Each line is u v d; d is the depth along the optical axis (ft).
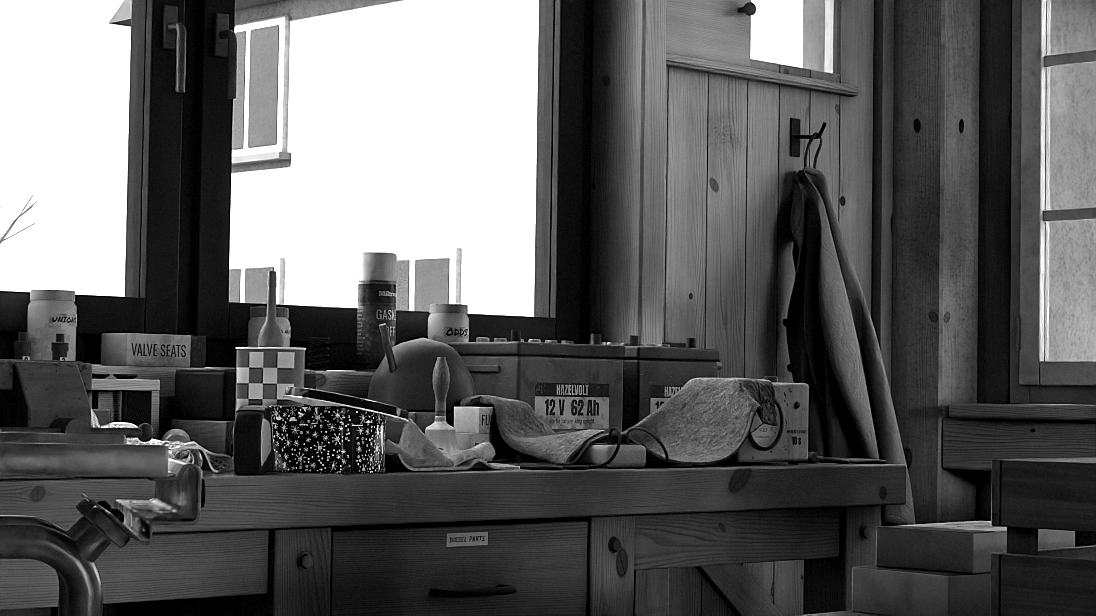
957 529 6.241
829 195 14.934
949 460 15.305
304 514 9.005
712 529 10.948
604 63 13.588
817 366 14.434
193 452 9.000
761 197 14.844
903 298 15.631
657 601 12.849
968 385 15.598
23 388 7.828
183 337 11.085
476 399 11.091
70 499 8.247
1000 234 15.610
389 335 12.010
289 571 9.086
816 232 14.727
